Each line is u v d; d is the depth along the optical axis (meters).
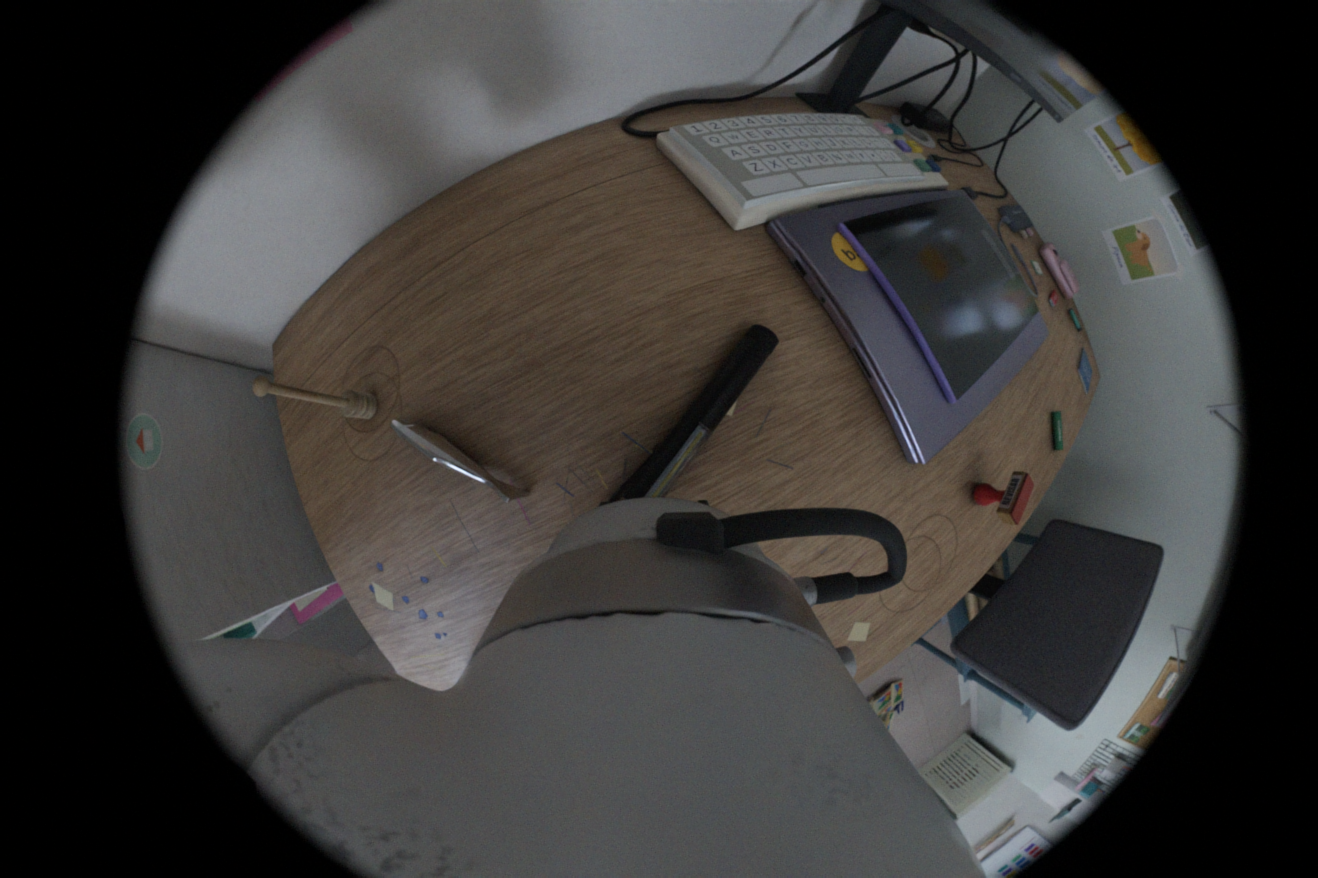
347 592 0.177
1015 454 0.243
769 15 0.101
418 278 0.192
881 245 0.197
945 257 0.205
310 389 0.177
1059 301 0.274
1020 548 0.654
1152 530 0.193
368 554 0.182
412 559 0.187
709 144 0.187
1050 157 0.150
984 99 0.165
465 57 0.075
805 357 0.219
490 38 0.068
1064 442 0.259
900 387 0.204
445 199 0.194
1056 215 0.224
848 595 0.091
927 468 0.228
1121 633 0.125
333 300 0.180
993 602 0.388
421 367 0.192
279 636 0.295
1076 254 0.232
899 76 0.183
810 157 0.196
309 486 0.176
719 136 0.189
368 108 0.065
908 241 0.201
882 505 0.223
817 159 0.197
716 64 0.170
